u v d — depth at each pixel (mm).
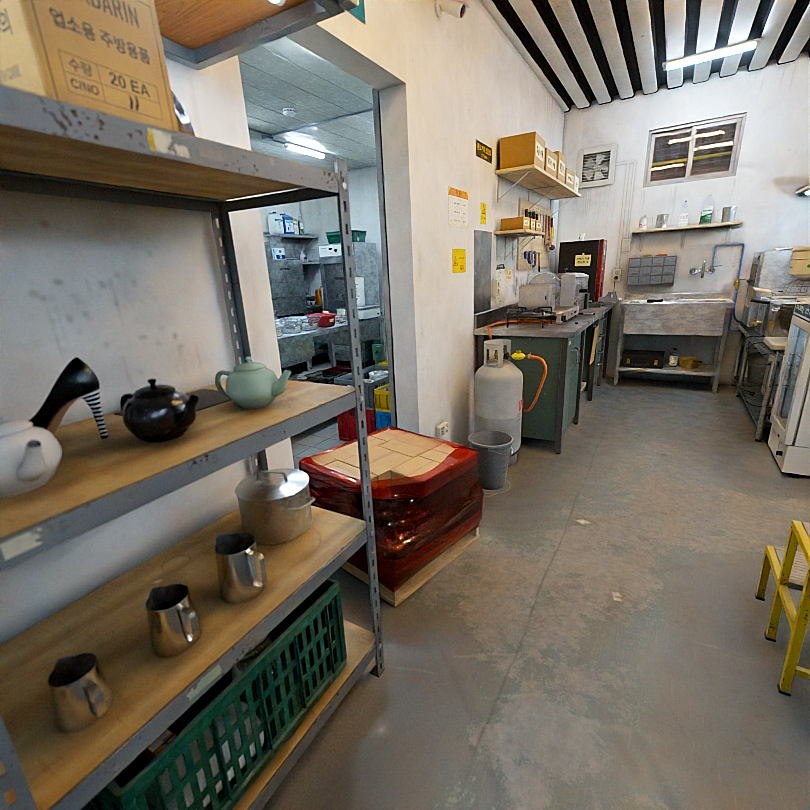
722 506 2366
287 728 1141
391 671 1481
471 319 3073
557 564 1964
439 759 1215
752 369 4152
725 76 3948
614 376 4689
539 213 4006
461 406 3094
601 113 4464
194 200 1202
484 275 3181
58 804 658
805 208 3938
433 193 2401
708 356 4583
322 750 1251
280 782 1088
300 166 918
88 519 643
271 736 1082
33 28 579
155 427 830
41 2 584
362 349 5992
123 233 1085
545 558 2007
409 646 1574
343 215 1048
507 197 3423
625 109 4362
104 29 650
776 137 3906
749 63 3770
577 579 1867
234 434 886
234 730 985
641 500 2455
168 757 839
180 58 1130
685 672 1437
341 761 1221
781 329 3115
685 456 2972
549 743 1243
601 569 1922
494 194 3180
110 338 1085
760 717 1295
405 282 2347
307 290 6910
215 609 1010
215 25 1047
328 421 4000
